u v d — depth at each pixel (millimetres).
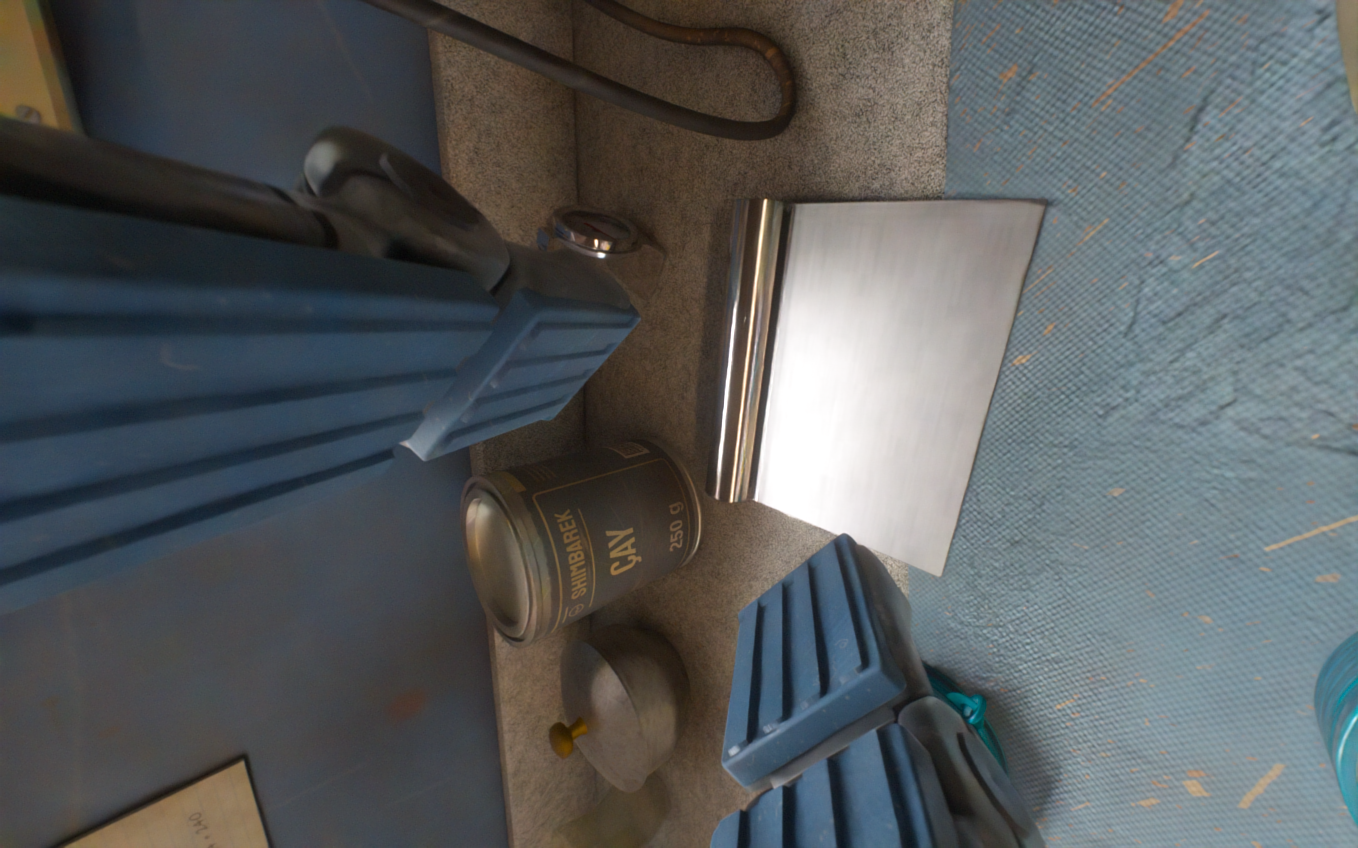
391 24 270
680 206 282
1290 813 146
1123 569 164
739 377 238
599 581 260
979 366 183
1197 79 134
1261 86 127
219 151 234
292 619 296
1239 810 154
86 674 239
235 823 293
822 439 231
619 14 243
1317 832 143
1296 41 122
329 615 310
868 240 200
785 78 214
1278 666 142
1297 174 125
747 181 246
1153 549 158
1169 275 145
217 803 285
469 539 289
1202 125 135
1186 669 157
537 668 414
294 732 310
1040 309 168
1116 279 153
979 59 168
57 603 227
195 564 259
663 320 309
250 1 231
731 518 296
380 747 352
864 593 55
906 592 223
